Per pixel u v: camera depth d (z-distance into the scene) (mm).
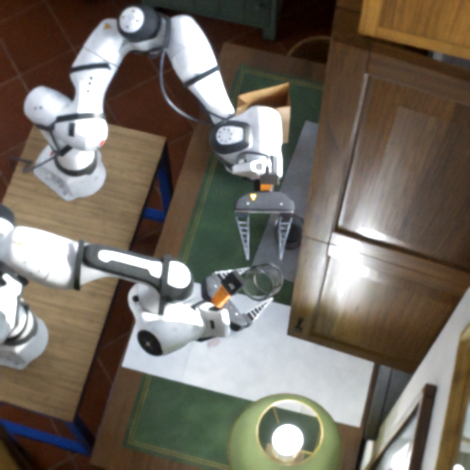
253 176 2377
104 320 2694
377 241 1623
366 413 2512
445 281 1660
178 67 2441
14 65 3858
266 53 2964
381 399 2263
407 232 1544
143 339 2098
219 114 2514
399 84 1188
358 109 1270
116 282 2740
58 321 2691
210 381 2544
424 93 1195
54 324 2687
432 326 1869
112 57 2518
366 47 1146
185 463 2455
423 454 1406
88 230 2805
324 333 2123
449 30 2436
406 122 1259
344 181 1463
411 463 1398
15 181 2868
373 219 1543
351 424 2500
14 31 3926
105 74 2527
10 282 2321
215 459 2460
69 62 3862
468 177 1328
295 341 2591
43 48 3890
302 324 2105
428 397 1442
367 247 1643
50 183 2855
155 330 2081
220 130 2381
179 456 2462
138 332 2102
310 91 2909
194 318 2147
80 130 2504
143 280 2042
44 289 2729
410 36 2500
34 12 3965
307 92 2907
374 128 1306
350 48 1152
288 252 2693
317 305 1978
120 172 2882
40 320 2677
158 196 3620
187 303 2178
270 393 2532
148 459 2458
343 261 1744
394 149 1330
